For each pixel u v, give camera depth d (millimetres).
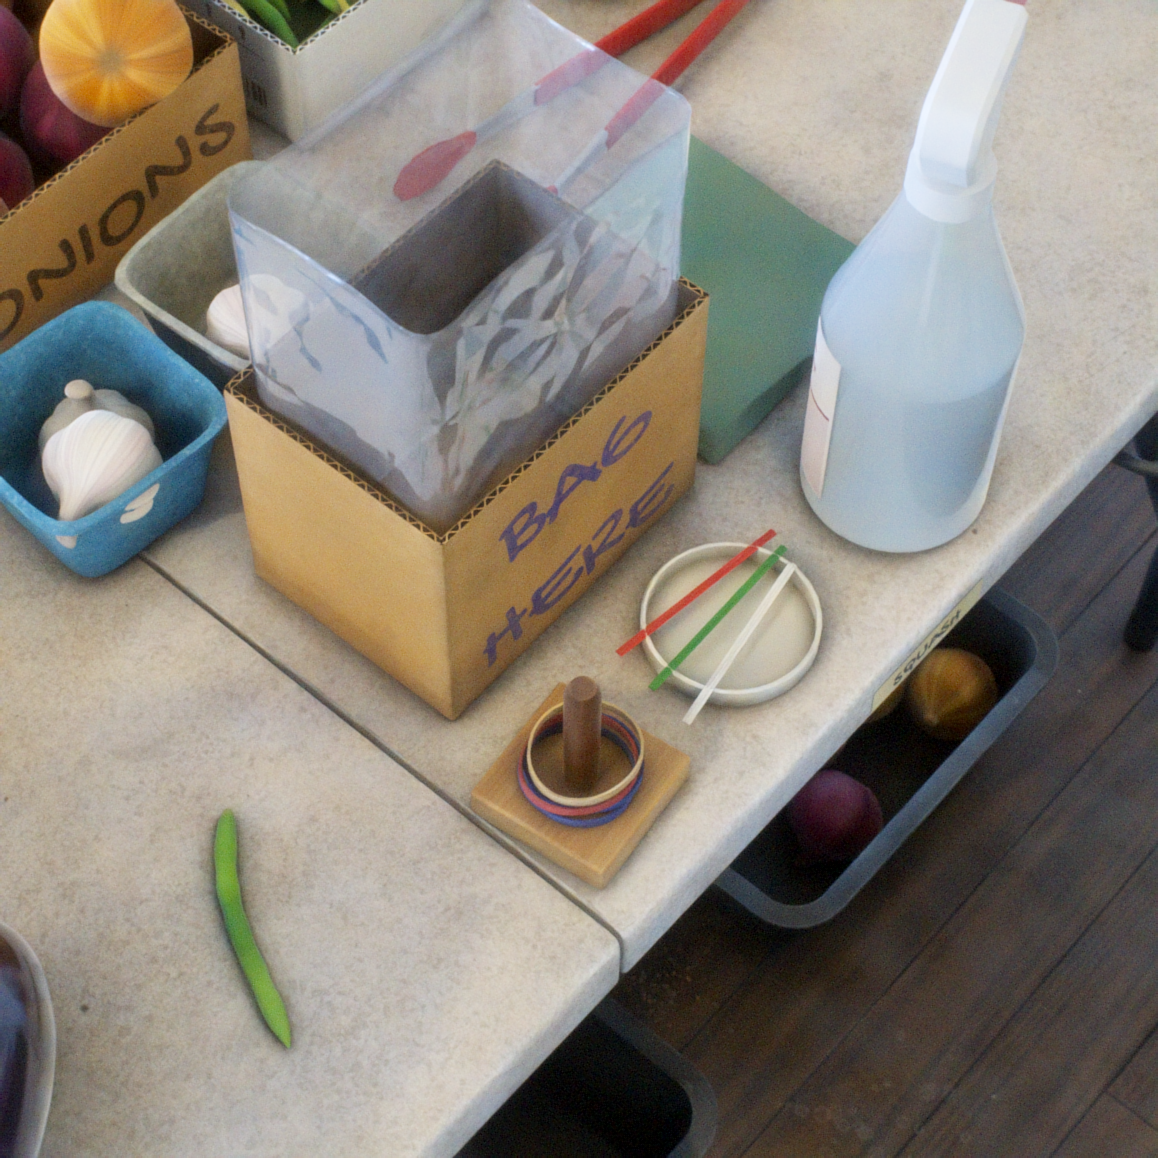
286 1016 1040
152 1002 1049
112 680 1137
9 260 1189
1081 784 1957
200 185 1282
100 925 1069
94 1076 1031
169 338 1202
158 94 1211
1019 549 1218
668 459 1152
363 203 1300
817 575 1172
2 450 1179
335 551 1086
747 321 1233
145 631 1152
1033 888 1906
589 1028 1701
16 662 1142
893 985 1860
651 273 1099
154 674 1139
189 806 1101
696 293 1086
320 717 1127
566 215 1115
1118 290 1271
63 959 1060
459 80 1350
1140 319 1261
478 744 1120
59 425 1164
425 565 1031
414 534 1019
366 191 1304
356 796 1105
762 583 1167
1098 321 1260
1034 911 1895
